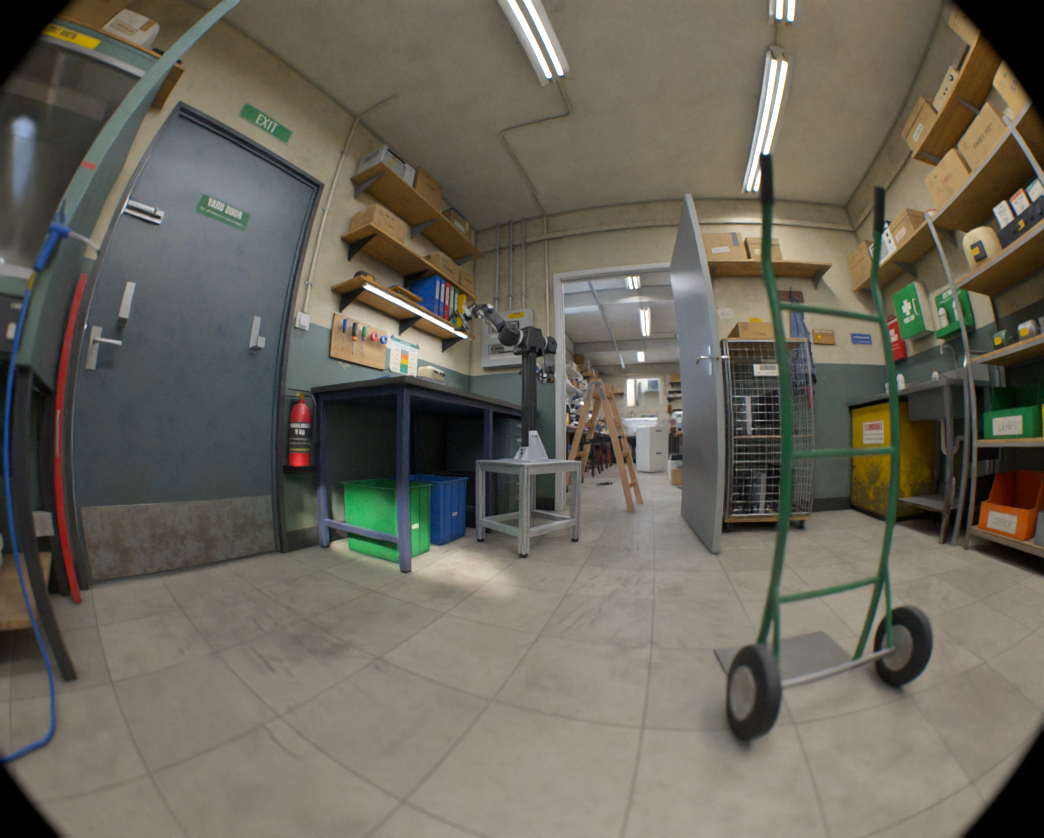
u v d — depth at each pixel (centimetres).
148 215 70.7
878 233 40.6
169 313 91.7
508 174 243.9
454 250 278.8
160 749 19.7
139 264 73.9
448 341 280.9
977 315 64.8
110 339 67.9
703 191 235.4
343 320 179.2
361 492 158.9
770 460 222.7
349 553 157.2
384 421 219.1
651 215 265.1
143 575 76.0
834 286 198.6
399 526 139.8
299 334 155.8
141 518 80.1
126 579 68.9
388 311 214.2
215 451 116.2
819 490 203.2
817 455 50.7
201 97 67.2
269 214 130.0
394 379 140.5
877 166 115.4
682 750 39.9
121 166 45.4
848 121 97.9
